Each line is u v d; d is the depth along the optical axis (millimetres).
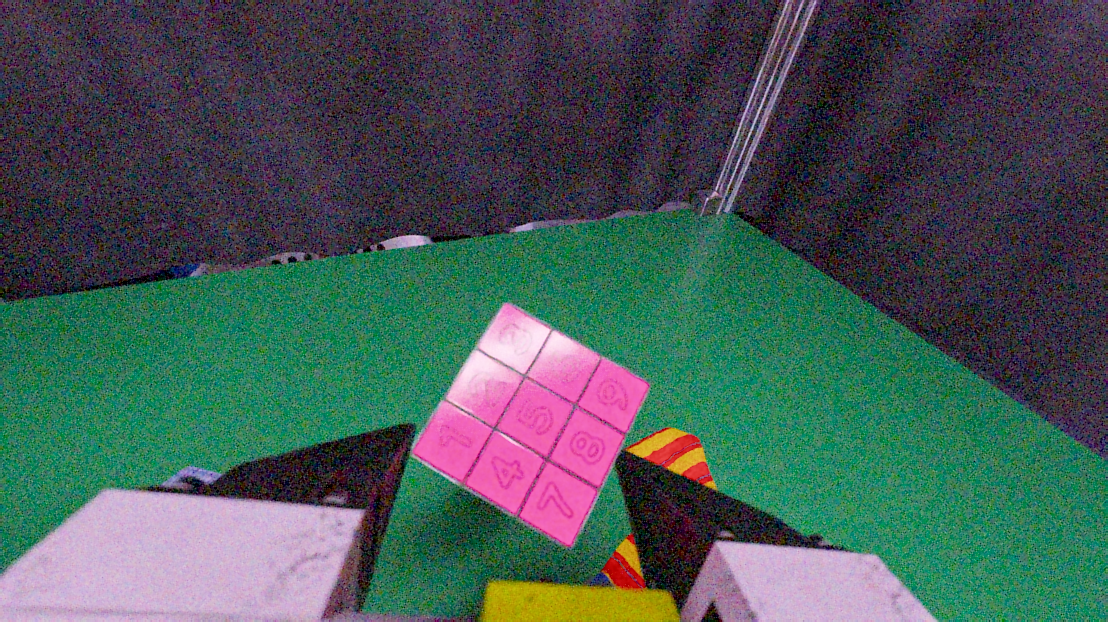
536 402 131
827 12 580
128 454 329
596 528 322
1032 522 362
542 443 128
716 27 592
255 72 411
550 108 566
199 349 415
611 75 560
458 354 444
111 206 439
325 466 97
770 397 441
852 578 89
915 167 524
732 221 754
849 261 617
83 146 403
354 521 75
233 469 88
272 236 528
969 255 506
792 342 513
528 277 562
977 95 461
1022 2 419
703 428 403
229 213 481
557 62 531
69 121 388
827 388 460
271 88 422
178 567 61
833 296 600
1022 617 304
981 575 324
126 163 428
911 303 572
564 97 562
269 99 428
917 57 503
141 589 58
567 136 600
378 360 427
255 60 405
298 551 68
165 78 387
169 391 376
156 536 65
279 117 440
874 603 84
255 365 407
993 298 493
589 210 692
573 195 668
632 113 614
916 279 558
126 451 331
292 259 1709
